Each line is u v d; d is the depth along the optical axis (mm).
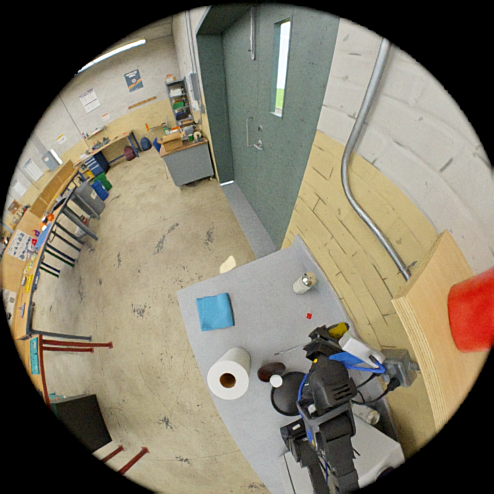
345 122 215
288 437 283
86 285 1437
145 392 942
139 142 3308
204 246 1747
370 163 218
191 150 1753
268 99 681
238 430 332
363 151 218
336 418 142
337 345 258
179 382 1047
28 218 657
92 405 639
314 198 441
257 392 411
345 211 343
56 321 1088
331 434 118
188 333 508
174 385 1026
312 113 273
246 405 386
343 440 104
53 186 1165
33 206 759
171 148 1633
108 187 2477
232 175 2234
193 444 720
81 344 742
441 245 104
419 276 87
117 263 1622
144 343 1194
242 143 1400
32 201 1772
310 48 248
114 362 1037
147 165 2911
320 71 171
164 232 1854
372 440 167
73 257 1655
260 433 327
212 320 530
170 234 1836
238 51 549
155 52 1256
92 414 558
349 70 124
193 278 1557
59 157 1797
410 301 77
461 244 101
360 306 393
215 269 1610
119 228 1921
